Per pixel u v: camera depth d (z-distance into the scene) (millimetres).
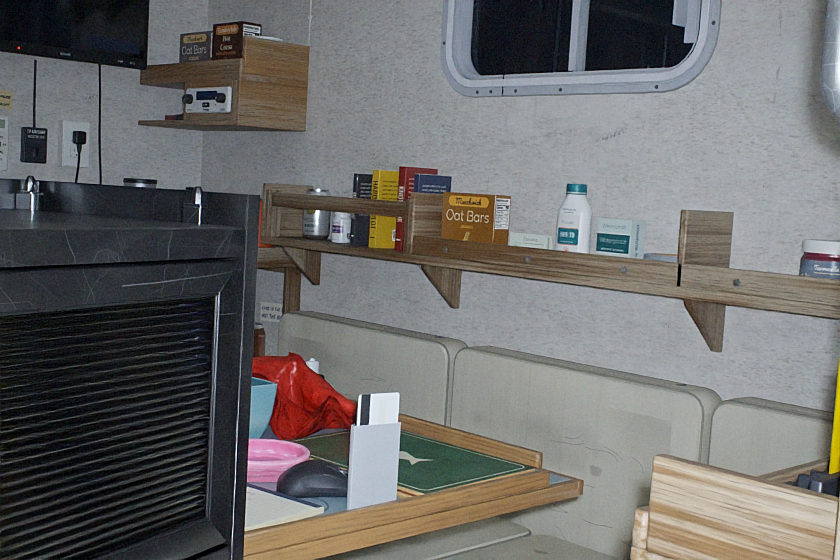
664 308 2048
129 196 986
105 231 765
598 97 2149
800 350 1855
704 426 1902
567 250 2106
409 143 2537
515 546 2021
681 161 2017
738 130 1933
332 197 2527
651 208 2065
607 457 2033
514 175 2309
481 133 2374
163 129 3069
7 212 923
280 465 1338
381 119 2605
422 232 2337
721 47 1954
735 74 1935
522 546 2021
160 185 3080
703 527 756
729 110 1945
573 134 2195
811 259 1717
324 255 2767
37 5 2697
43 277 720
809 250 1723
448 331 2456
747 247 1923
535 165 2267
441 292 2393
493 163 2351
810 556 700
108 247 769
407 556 1934
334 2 2724
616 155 2121
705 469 755
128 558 818
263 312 2956
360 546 1188
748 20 1915
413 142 2528
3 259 688
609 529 2032
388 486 1266
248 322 921
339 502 1286
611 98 2127
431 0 2478
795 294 1701
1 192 1001
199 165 3160
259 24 2874
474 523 2141
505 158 2326
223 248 883
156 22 3021
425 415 2380
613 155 2126
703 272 1817
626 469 2002
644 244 2078
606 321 2144
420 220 2329
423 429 1655
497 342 2350
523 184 2291
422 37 2501
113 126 2964
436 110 2472
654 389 1962
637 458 1985
